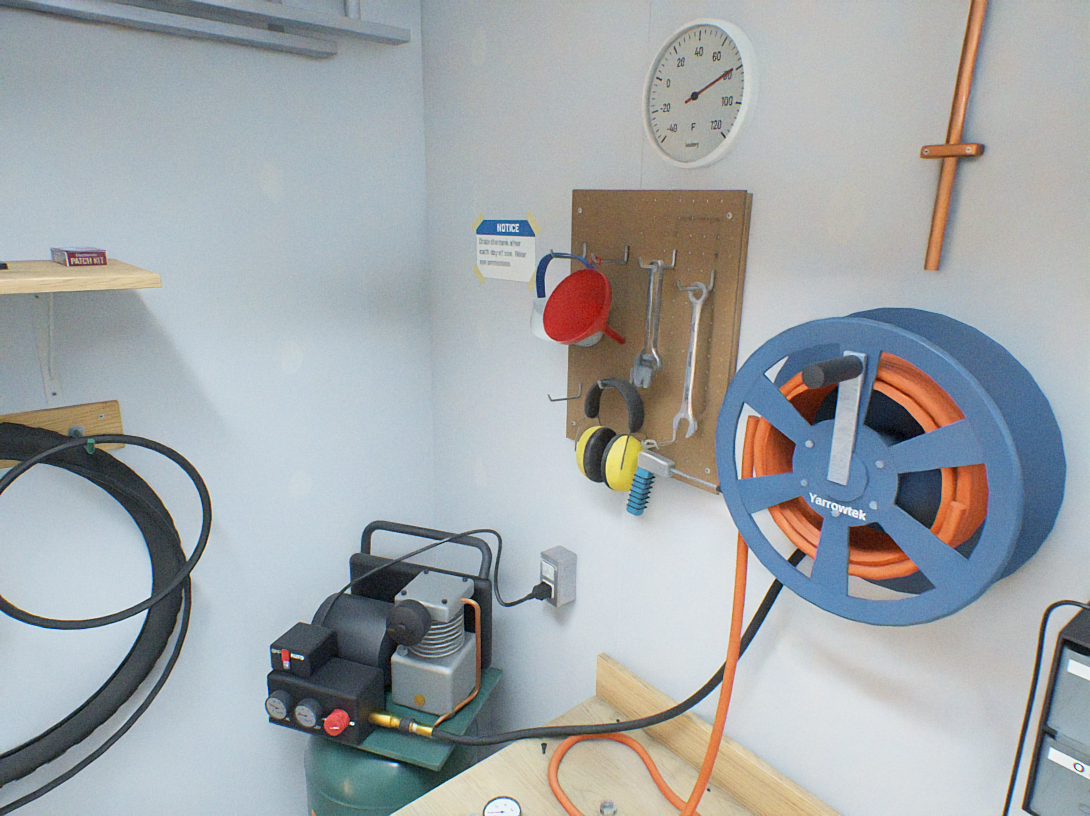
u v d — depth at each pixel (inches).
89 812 59.45
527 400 59.99
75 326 51.35
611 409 51.11
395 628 53.83
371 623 59.36
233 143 55.29
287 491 64.06
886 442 33.56
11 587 52.46
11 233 48.08
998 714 35.68
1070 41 29.49
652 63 43.77
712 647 48.86
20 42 46.47
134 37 50.10
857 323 30.95
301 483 64.73
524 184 55.86
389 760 56.22
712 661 49.07
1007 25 30.95
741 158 41.23
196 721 63.42
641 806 46.86
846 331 31.42
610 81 47.61
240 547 62.44
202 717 63.69
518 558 64.72
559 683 63.00
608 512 54.52
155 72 51.25
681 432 46.54
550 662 63.52
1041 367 31.88
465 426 67.90
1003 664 35.10
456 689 57.69
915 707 38.76
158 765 62.17
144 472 56.27
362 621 59.62
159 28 49.80
